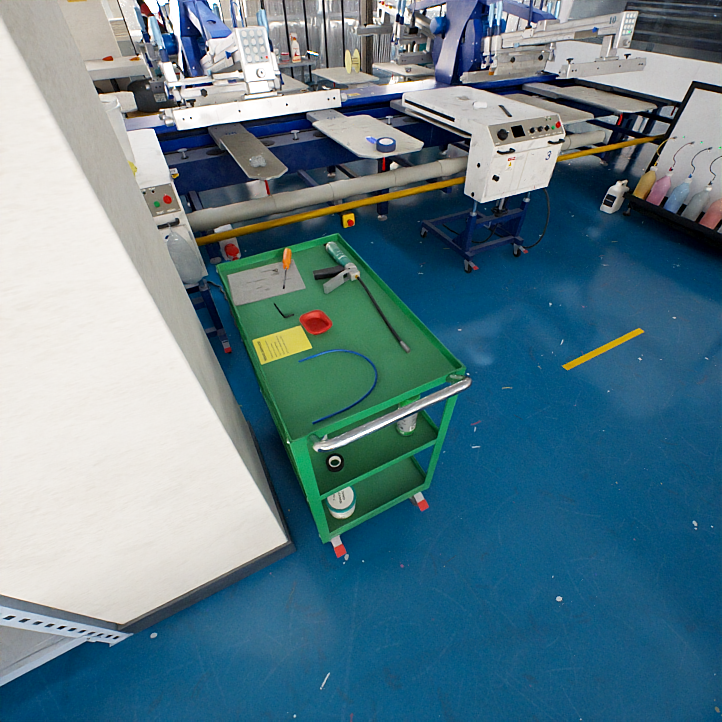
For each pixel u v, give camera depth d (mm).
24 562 746
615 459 1699
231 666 1199
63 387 528
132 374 568
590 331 2302
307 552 1441
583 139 2730
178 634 1259
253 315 1111
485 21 2944
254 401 1951
